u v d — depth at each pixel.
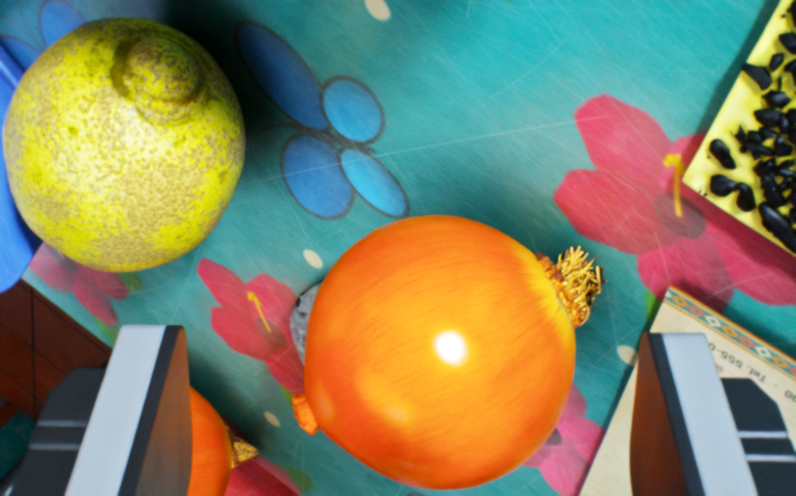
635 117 0.365
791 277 0.369
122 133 0.421
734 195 0.350
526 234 0.425
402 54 0.405
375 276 0.395
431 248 0.396
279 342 0.572
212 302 0.586
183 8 0.457
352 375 0.392
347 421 0.399
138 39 0.433
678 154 0.364
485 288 0.390
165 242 0.448
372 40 0.409
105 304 0.655
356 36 0.412
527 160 0.402
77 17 0.501
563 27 0.359
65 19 0.507
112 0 0.480
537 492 0.525
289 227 0.507
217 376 0.632
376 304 0.390
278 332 0.567
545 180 0.403
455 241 0.399
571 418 0.477
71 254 0.458
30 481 0.147
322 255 0.506
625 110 0.365
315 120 0.453
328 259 0.506
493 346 0.385
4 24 0.537
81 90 0.423
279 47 0.439
